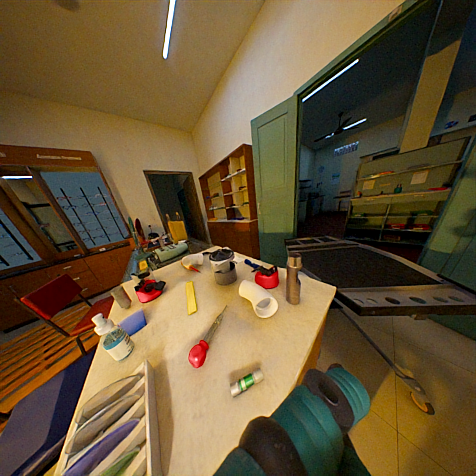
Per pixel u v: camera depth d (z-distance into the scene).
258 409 0.146
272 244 1.809
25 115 1.453
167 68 1.447
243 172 1.784
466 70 2.191
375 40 0.757
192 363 0.192
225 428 0.137
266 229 1.768
